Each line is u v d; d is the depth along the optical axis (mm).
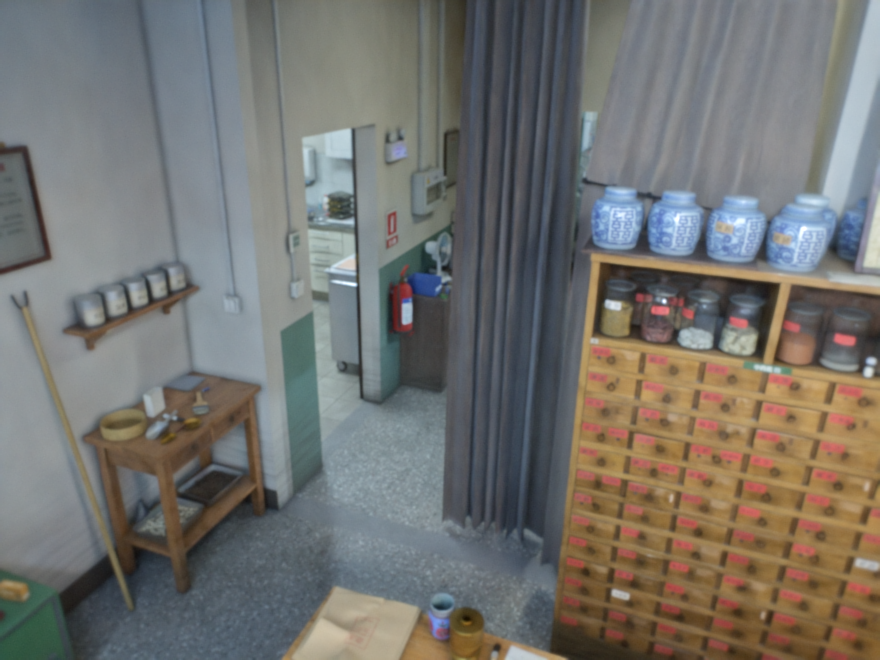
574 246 8621
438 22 5120
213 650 3065
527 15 2742
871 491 2279
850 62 2297
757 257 2292
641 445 2496
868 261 2113
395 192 4857
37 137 2724
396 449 4623
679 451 2450
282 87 3359
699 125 2539
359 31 4019
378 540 3763
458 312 3416
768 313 2313
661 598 2720
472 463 3774
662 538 2619
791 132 2475
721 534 2519
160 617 3237
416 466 4437
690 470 2473
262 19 3155
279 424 3848
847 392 2171
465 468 3664
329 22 3697
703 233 2648
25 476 2914
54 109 2776
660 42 2570
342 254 6907
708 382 2330
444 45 5303
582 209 2723
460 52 5658
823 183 2408
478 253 3307
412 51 4762
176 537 3243
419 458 4525
